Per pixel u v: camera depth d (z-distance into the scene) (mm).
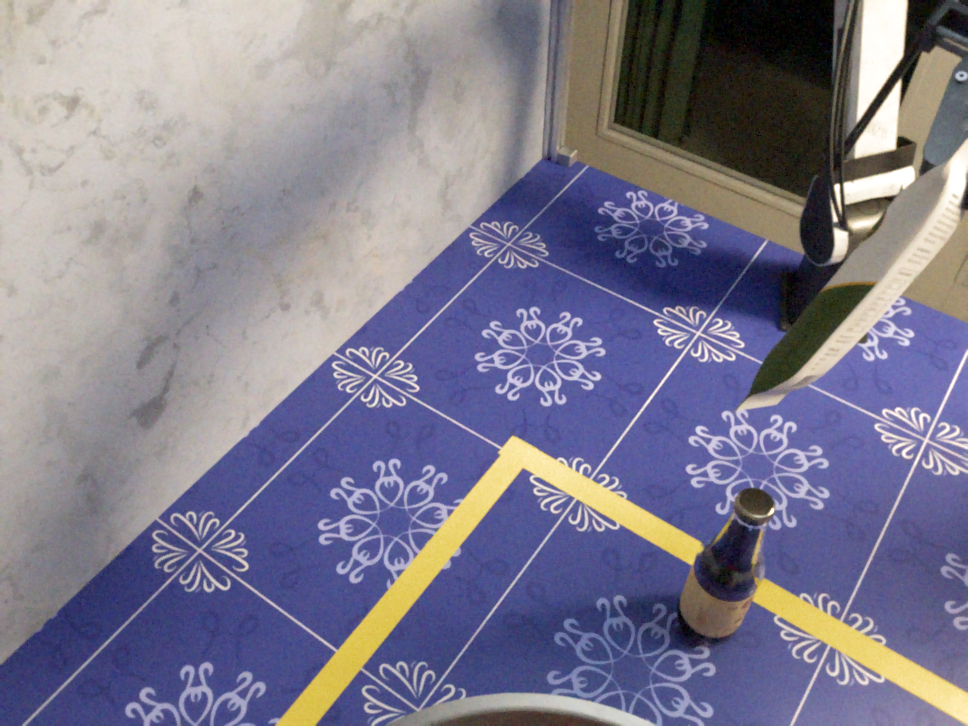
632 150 2224
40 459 674
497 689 724
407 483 850
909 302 1001
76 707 714
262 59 683
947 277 1929
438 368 941
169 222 677
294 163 767
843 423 894
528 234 1075
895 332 972
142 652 744
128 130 609
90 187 603
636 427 891
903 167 862
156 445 780
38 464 675
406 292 1013
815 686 724
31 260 590
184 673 732
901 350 955
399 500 838
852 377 932
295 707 714
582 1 2040
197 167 676
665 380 930
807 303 953
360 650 744
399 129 874
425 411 905
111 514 770
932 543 807
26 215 572
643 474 856
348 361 947
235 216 735
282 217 786
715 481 850
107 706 715
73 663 738
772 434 885
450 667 735
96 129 587
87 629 757
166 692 722
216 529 818
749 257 1048
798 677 729
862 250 491
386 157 877
